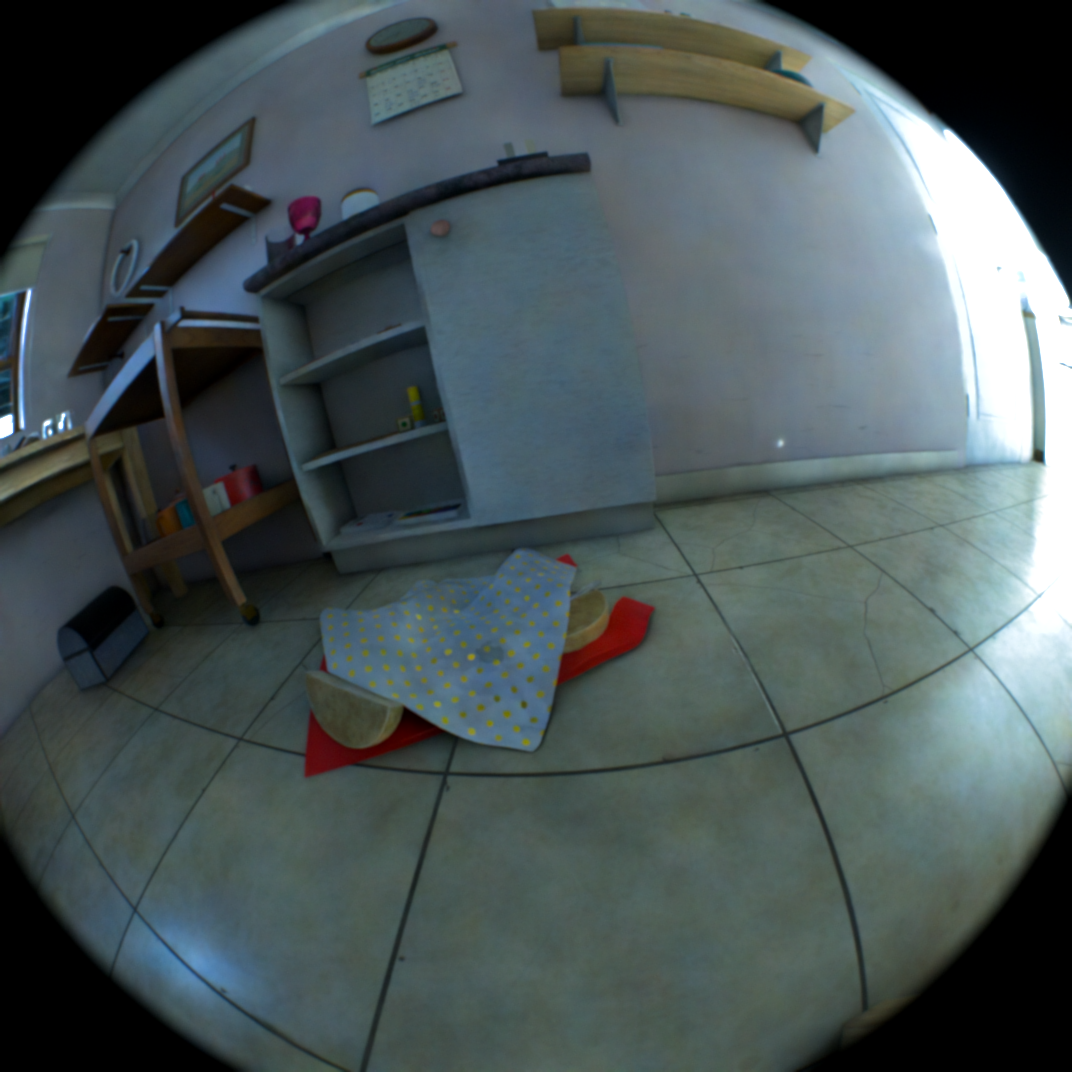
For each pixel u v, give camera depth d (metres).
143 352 0.425
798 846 0.161
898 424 0.702
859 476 0.783
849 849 0.134
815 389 0.727
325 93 0.381
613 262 0.514
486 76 0.405
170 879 0.142
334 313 0.757
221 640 0.660
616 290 0.536
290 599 0.806
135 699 0.453
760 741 0.266
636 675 0.395
